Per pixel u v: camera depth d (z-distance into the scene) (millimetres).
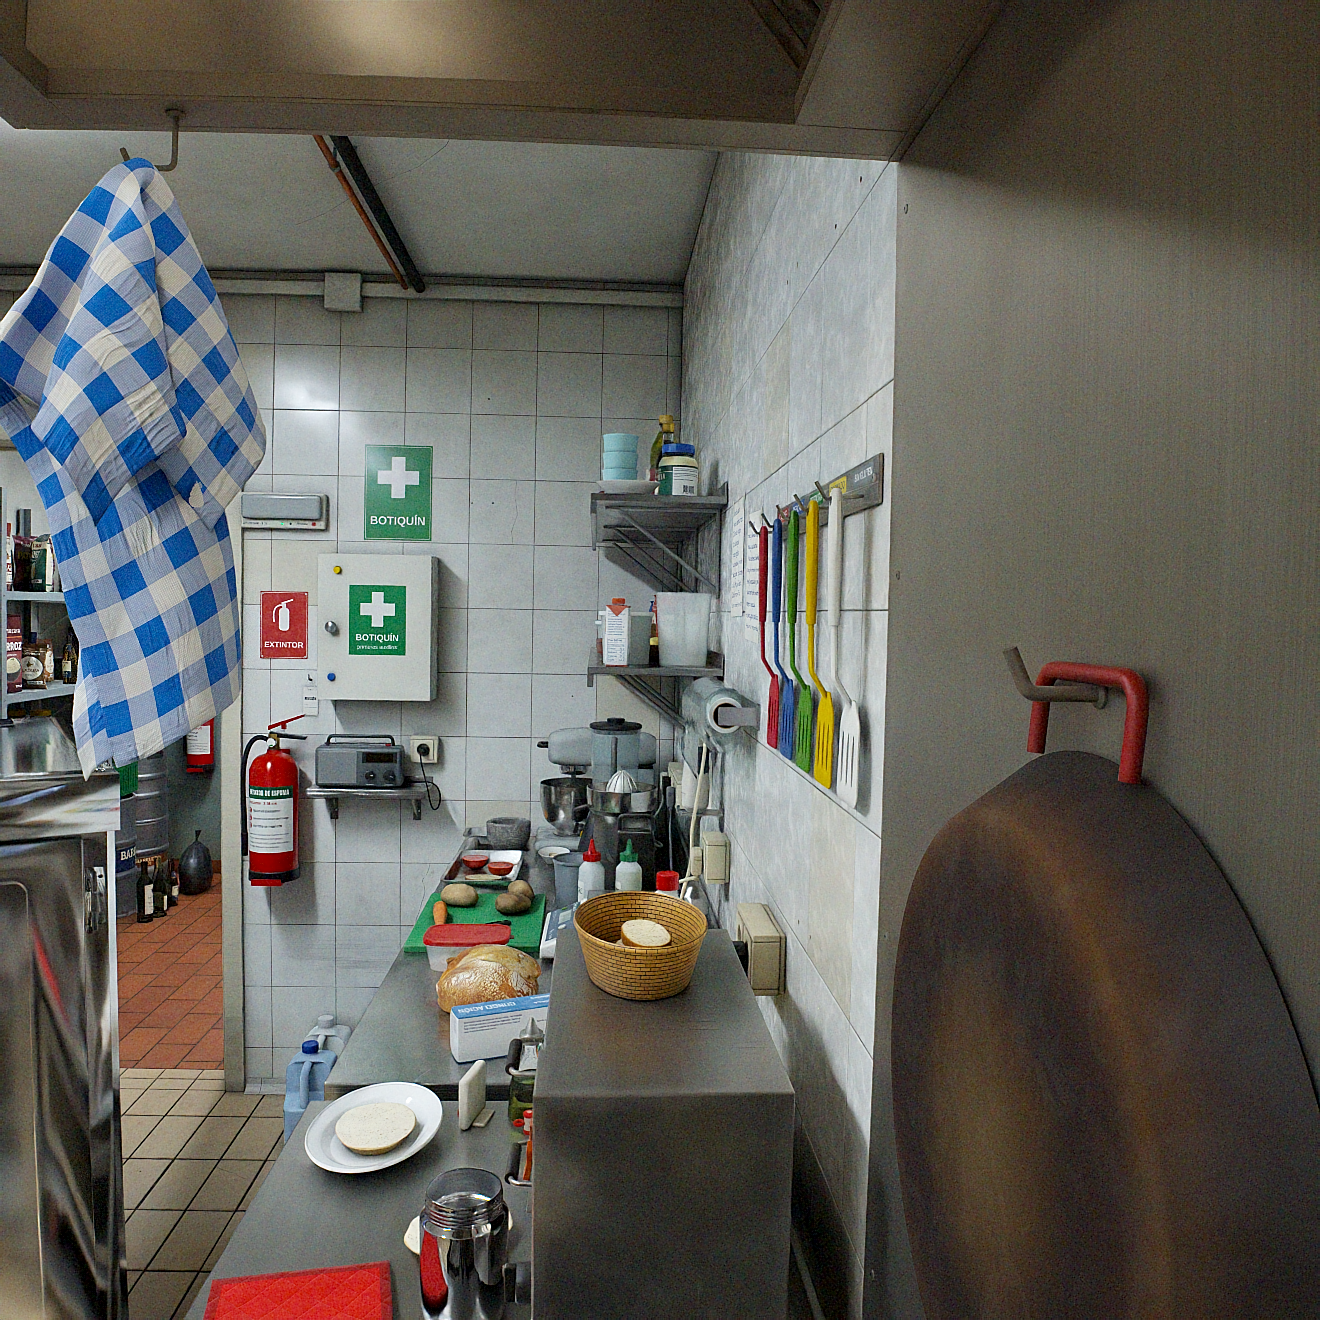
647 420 3227
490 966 1772
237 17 816
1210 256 414
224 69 817
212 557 816
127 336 741
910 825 808
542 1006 1630
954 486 721
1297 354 361
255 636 3173
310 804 3205
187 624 793
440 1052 1615
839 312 1095
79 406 722
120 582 783
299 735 3096
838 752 1070
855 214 1032
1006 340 630
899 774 840
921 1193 601
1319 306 349
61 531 794
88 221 770
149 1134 2925
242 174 2414
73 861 1495
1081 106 528
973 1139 521
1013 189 619
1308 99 352
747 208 1807
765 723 1529
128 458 747
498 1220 982
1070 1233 411
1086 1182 399
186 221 2715
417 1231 1107
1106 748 498
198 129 823
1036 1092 448
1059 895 434
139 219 754
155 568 784
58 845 1482
